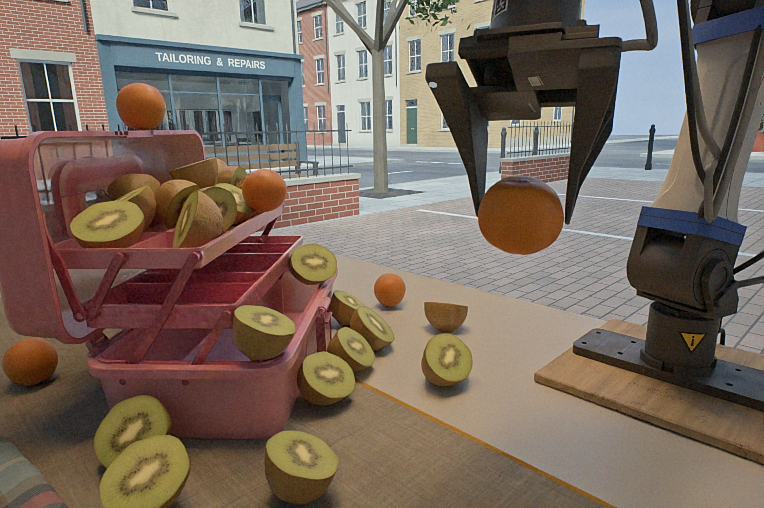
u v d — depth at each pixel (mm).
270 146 6368
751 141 457
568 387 499
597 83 279
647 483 374
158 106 538
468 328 670
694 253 444
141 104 526
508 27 289
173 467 348
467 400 493
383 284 734
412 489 372
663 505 352
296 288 722
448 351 520
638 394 478
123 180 518
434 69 305
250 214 574
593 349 553
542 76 309
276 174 567
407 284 865
